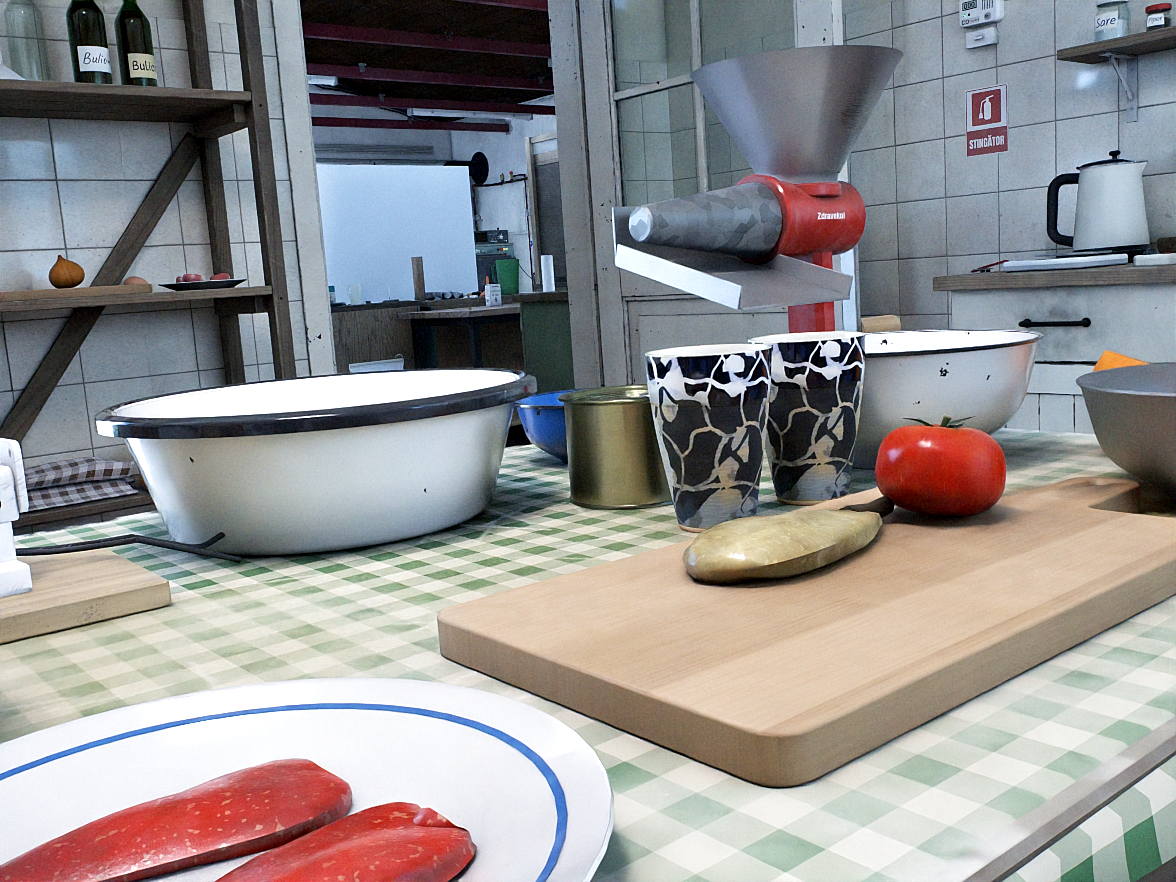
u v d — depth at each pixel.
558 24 3.581
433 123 10.183
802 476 0.790
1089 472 0.846
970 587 0.511
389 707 0.420
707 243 1.085
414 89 10.627
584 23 3.417
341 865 0.303
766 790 0.371
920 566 0.551
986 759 0.383
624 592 0.541
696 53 3.092
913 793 0.362
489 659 0.492
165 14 2.665
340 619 0.598
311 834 0.331
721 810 0.360
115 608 0.626
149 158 2.664
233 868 0.334
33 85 2.178
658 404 0.726
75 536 0.865
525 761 0.368
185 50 2.702
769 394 0.730
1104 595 0.496
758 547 0.538
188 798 0.358
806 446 0.781
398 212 6.689
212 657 0.549
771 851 0.332
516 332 6.580
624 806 0.367
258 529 0.738
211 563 0.745
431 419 0.742
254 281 2.849
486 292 6.139
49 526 2.575
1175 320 2.023
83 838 0.338
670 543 0.715
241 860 0.338
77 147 2.556
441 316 5.711
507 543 0.745
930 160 2.991
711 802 0.365
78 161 2.560
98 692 0.510
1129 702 0.422
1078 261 2.204
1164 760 0.384
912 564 0.555
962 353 0.827
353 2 8.818
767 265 1.145
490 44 6.915
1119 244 2.437
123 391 2.657
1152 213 2.573
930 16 2.930
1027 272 2.213
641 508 0.823
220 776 0.385
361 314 5.938
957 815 0.346
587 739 0.422
